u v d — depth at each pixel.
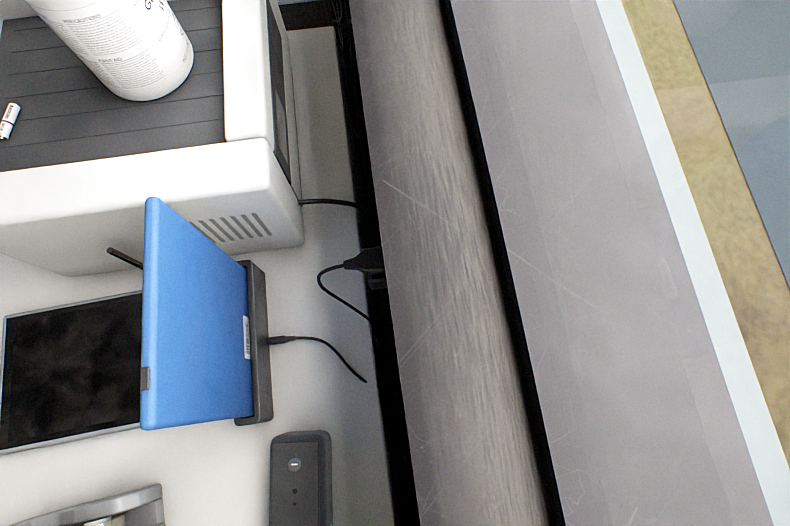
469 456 0.248
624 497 0.226
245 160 0.436
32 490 0.519
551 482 0.237
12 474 0.524
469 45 0.306
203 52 0.516
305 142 0.651
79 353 0.552
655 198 0.338
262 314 0.553
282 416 0.543
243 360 0.486
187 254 0.379
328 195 0.627
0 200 0.424
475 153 0.303
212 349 0.406
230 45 0.476
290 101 0.629
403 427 1.218
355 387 0.553
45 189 0.427
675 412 0.294
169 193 0.426
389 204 0.292
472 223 0.288
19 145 0.480
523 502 0.242
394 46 0.328
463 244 0.284
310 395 0.550
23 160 0.475
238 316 0.490
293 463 0.461
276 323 0.576
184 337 0.353
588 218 0.333
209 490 0.519
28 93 0.500
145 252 0.326
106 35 0.404
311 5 0.713
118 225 0.459
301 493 0.455
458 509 0.241
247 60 0.470
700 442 0.289
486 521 0.239
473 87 0.297
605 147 0.351
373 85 0.318
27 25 0.527
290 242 0.580
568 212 0.271
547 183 0.276
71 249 0.500
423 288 0.276
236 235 0.531
